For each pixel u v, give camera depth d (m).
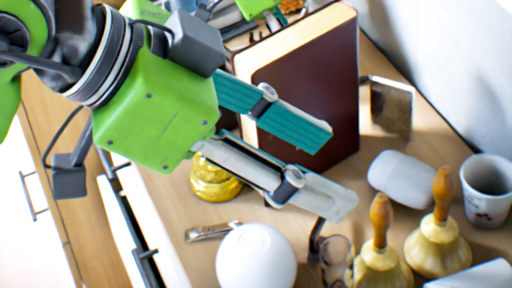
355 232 1.137
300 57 1.071
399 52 1.368
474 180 1.138
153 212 1.337
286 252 1.038
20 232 2.238
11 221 2.270
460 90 1.223
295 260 1.051
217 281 1.104
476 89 1.180
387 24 1.376
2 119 0.528
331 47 1.096
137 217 1.628
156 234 1.400
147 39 0.545
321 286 1.081
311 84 1.109
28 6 0.489
